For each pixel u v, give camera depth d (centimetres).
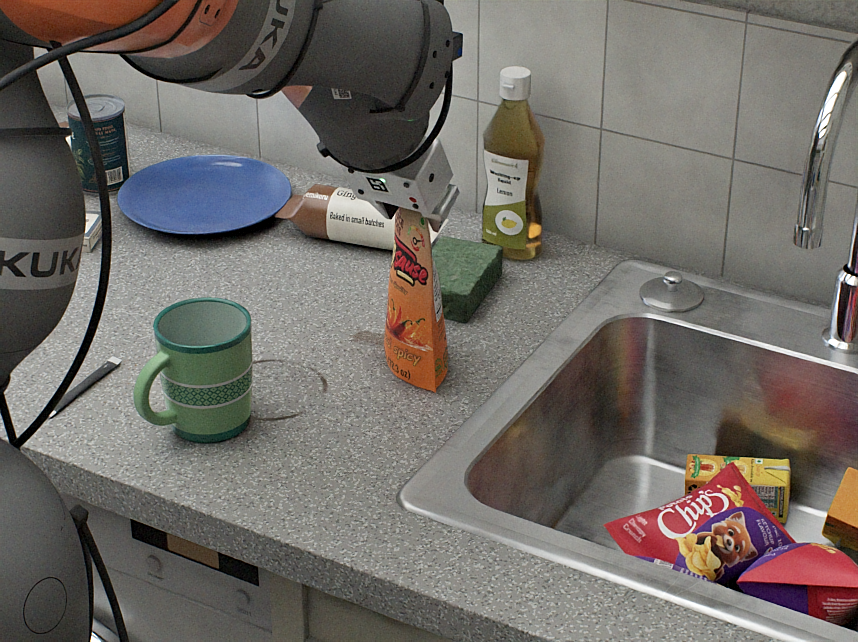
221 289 189.1
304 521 154.6
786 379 178.7
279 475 160.4
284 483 159.3
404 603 148.0
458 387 172.5
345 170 160.9
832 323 177.3
